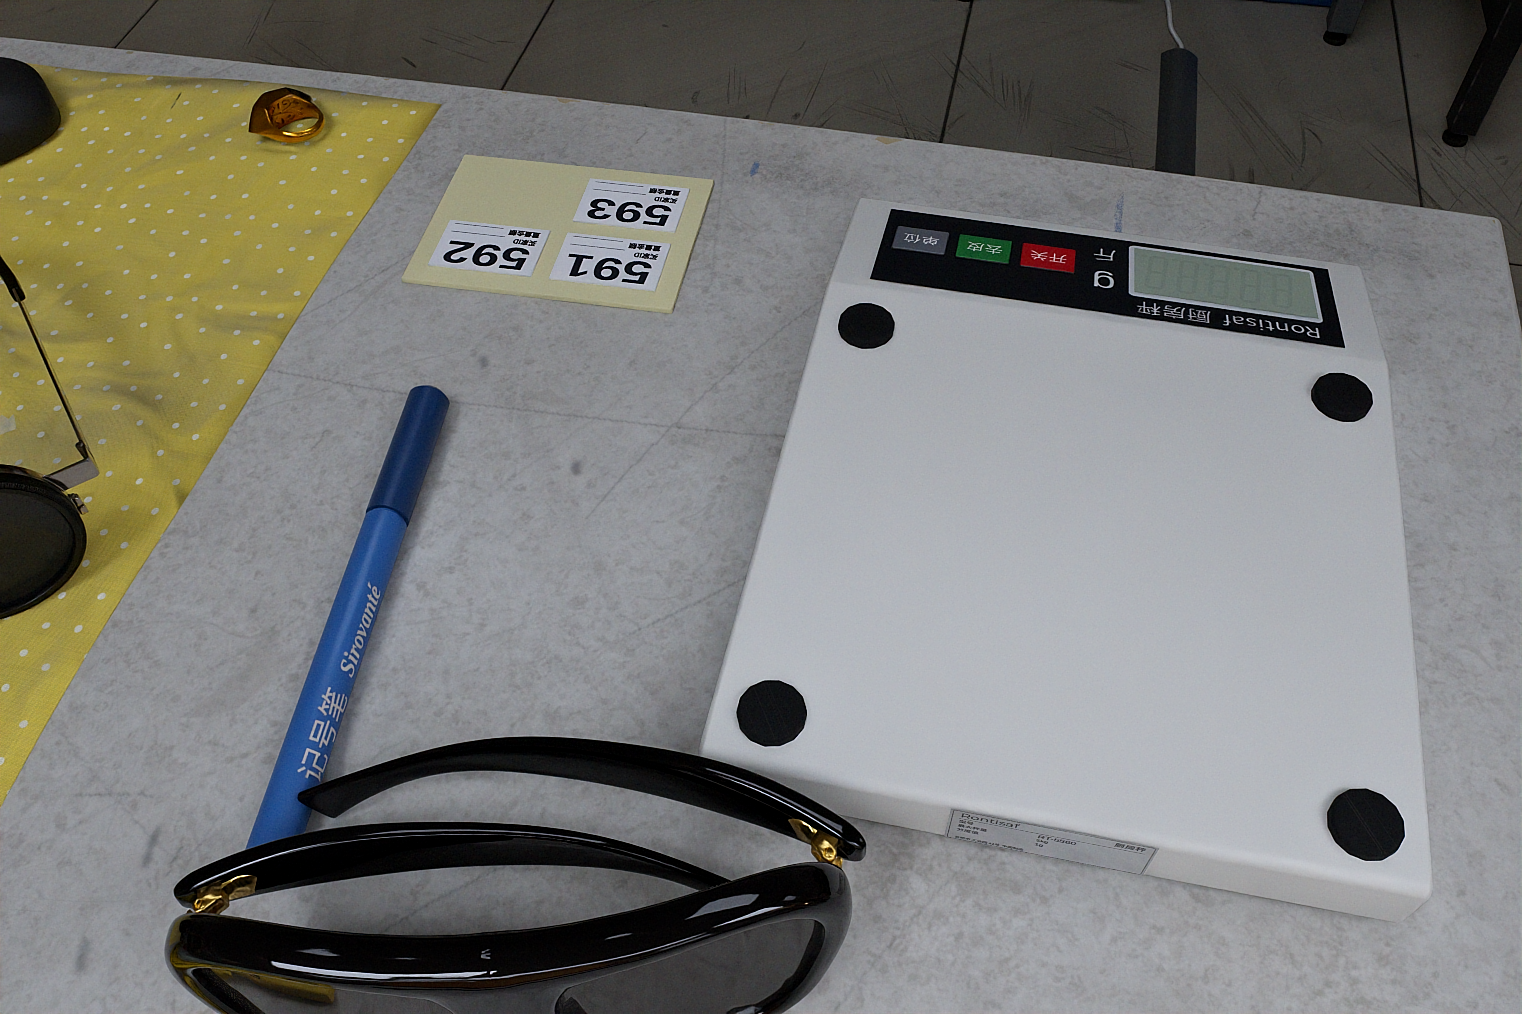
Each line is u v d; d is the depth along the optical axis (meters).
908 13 1.824
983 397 0.346
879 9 1.831
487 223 0.424
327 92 0.473
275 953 0.223
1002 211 0.426
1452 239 0.414
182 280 0.414
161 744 0.314
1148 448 0.335
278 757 0.301
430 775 0.291
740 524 0.351
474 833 0.261
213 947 0.225
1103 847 0.277
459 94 0.471
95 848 0.298
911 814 0.286
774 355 0.389
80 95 0.477
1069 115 1.676
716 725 0.289
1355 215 0.422
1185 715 0.288
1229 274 0.383
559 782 0.307
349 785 0.290
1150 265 0.385
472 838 0.261
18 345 0.398
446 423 0.375
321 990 0.234
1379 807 0.271
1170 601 0.306
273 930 0.226
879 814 0.289
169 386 0.386
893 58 1.759
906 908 0.287
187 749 0.314
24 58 0.494
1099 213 0.424
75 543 0.331
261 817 0.291
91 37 1.842
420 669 0.326
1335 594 0.307
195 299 0.408
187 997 0.277
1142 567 0.312
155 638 0.333
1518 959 0.276
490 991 0.223
